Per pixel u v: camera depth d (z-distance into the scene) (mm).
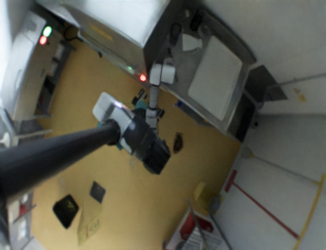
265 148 1611
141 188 2044
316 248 444
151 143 567
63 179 1933
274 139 1499
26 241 1619
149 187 2053
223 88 1192
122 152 2008
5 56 929
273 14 676
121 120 570
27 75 1073
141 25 647
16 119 1073
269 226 1044
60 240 1940
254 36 978
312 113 971
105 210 2007
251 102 1796
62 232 1943
